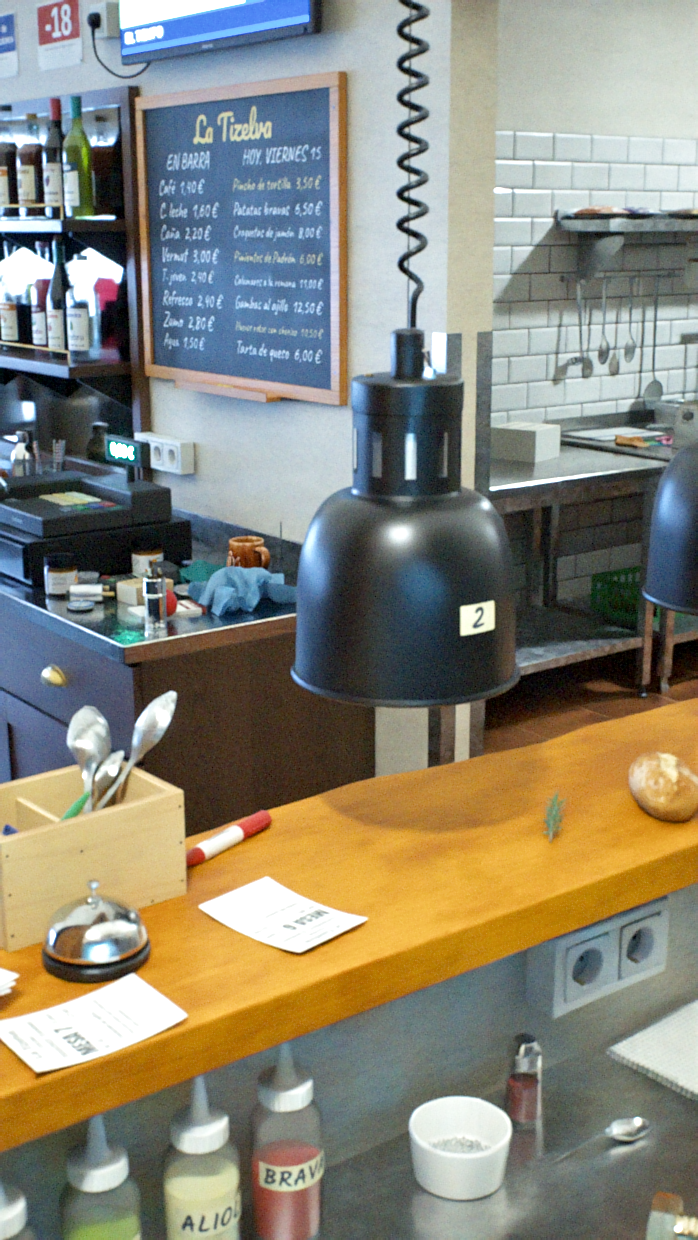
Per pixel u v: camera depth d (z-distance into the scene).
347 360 3.215
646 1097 1.437
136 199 3.776
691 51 6.001
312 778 3.258
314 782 3.264
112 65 3.807
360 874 1.334
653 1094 1.441
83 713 1.347
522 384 5.809
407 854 1.376
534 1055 1.369
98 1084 1.044
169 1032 1.075
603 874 1.334
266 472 3.534
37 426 4.460
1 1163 1.128
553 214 5.725
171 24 3.425
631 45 5.799
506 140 5.510
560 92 5.630
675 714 1.766
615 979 1.467
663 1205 1.199
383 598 1.228
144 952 1.168
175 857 1.280
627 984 1.480
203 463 3.755
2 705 3.480
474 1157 1.270
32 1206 1.153
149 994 1.115
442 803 1.496
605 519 6.245
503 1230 1.247
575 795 1.516
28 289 4.365
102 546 3.460
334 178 3.112
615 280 5.995
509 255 5.632
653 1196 1.290
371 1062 1.344
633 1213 1.268
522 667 5.172
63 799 1.321
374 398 1.239
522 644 5.427
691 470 1.530
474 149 2.894
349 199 3.123
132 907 1.180
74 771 1.323
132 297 3.844
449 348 2.956
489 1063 1.441
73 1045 1.054
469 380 3.006
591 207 5.649
